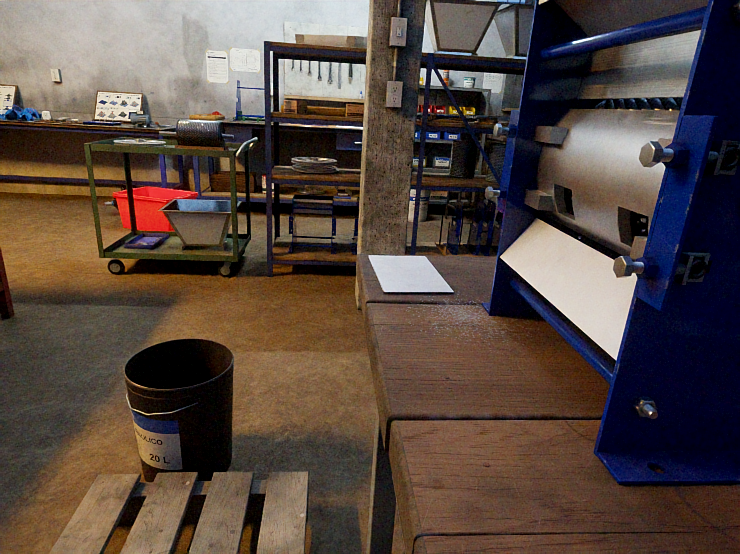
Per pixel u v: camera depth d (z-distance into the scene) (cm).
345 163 540.2
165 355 152.8
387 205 255.5
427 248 352.4
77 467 148.6
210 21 483.4
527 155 54.6
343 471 153.0
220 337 233.8
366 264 78.0
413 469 34.3
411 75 235.0
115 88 496.6
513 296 60.3
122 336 229.3
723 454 37.2
